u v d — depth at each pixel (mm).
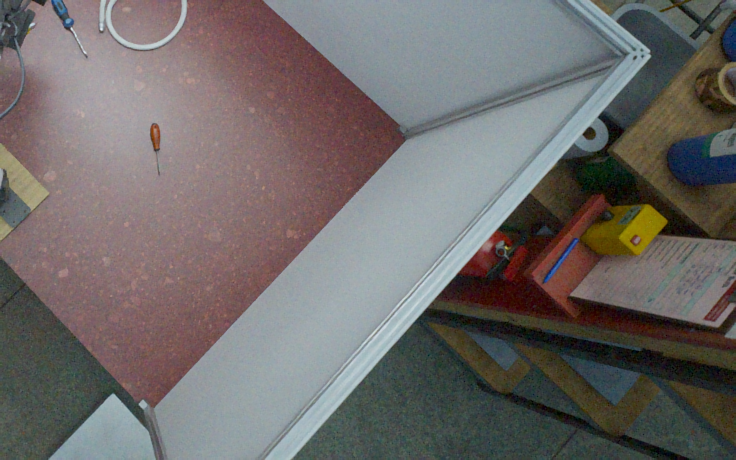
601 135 1533
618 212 1321
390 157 1585
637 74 1659
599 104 889
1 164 1576
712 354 1060
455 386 2204
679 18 2450
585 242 1350
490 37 1122
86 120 1608
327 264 1302
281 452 812
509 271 1488
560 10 964
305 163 1585
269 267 1539
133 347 1506
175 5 1664
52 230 1558
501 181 952
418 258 969
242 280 1533
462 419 2184
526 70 1115
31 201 1558
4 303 2264
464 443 2170
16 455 2171
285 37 1646
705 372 1123
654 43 1615
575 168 1619
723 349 1028
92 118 1609
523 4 1010
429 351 2227
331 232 1468
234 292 1528
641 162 1271
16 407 2200
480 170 1052
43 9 1664
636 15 1592
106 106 1615
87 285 1533
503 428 2178
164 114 1610
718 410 1211
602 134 1533
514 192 872
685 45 1563
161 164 1587
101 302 1526
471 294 1743
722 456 2160
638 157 1273
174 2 1666
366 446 2170
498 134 1118
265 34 1648
